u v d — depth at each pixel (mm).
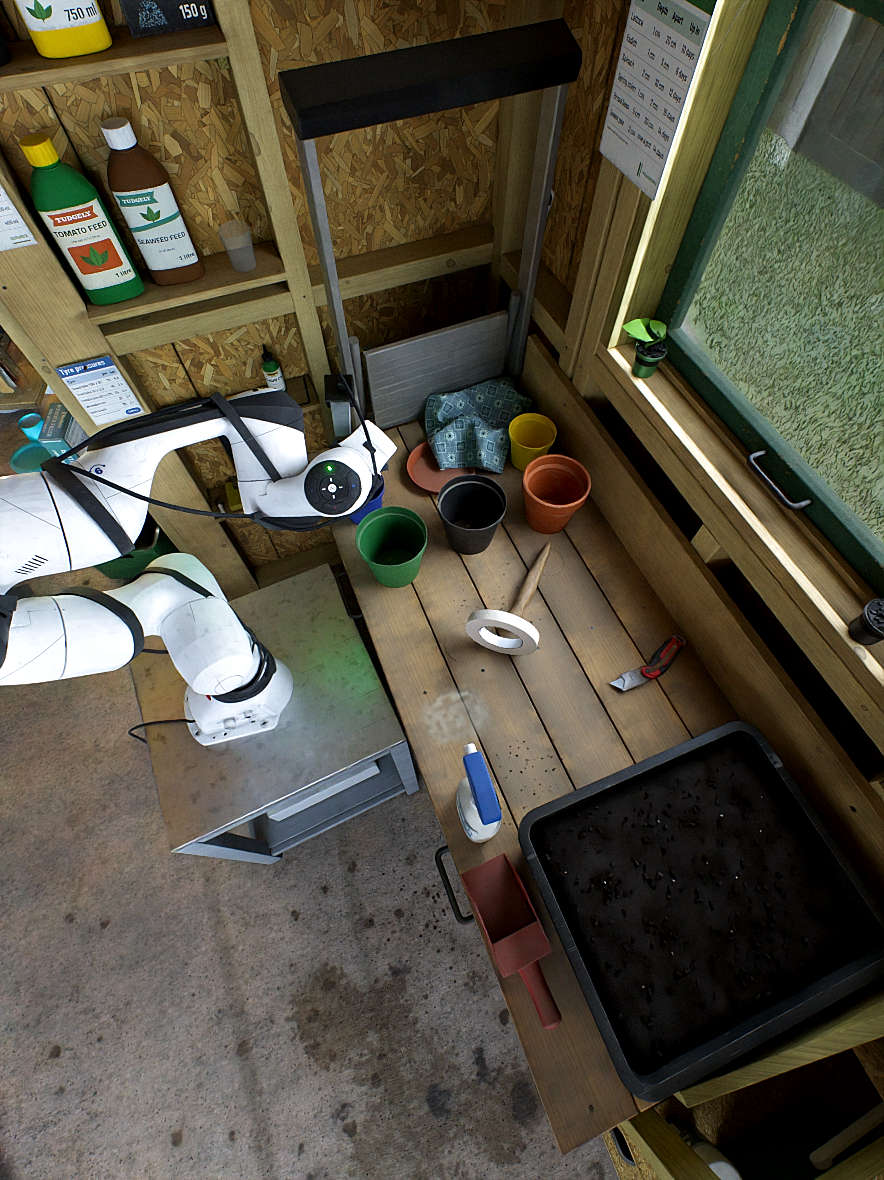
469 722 946
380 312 1372
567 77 807
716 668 958
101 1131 1336
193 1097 1363
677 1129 900
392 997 1455
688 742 814
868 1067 1093
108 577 2057
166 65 793
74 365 1104
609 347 981
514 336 1234
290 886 1579
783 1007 671
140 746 1772
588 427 1089
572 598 1059
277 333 1316
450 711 955
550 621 1036
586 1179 1289
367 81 733
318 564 2044
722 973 699
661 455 936
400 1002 1449
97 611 722
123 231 1035
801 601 759
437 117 1075
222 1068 1389
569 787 894
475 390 1271
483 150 1155
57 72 759
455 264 1260
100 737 1787
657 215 794
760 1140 897
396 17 933
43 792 1708
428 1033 1418
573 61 790
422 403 1262
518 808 880
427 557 1106
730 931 719
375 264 1214
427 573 1088
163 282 1061
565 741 929
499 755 919
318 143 1037
